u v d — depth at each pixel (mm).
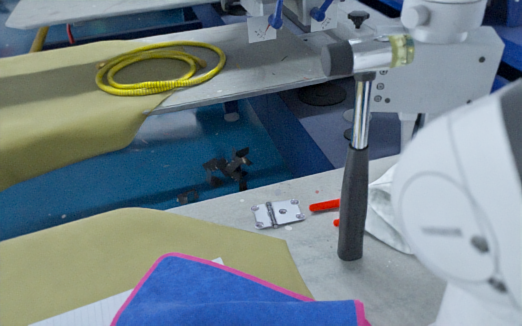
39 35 2029
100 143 858
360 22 826
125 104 887
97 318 476
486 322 287
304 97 1047
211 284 500
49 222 1898
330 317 441
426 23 400
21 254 561
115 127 854
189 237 567
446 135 184
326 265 516
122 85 938
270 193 633
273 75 974
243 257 534
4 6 5123
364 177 443
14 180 846
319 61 1020
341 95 1042
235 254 539
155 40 1215
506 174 156
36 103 931
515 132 144
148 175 2136
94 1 1612
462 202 176
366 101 394
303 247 542
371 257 522
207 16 1949
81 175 2173
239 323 443
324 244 544
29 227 1879
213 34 1227
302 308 450
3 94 981
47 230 597
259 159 2185
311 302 457
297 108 1014
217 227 580
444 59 428
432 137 192
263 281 499
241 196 631
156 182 2084
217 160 2077
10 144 812
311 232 562
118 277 522
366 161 433
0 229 1880
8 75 1073
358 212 469
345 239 496
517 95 150
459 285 202
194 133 2439
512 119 146
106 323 470
